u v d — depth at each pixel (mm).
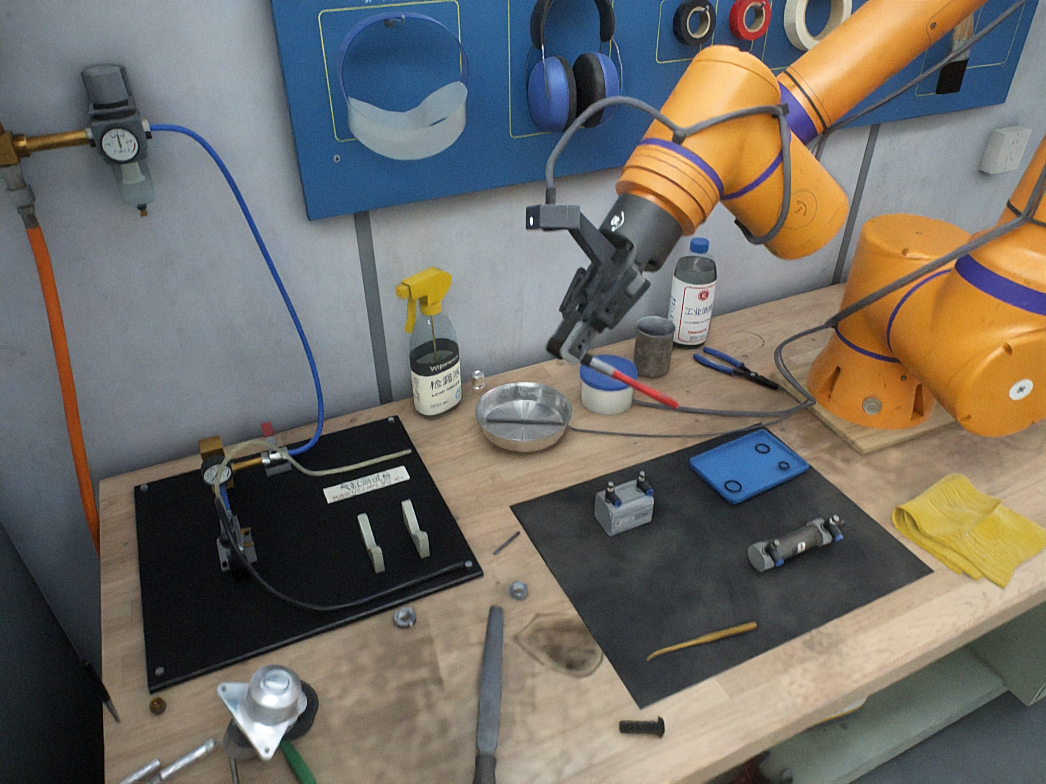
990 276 871
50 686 1106
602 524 1011
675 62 1124
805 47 1146
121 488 1087
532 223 723
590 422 1203
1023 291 849
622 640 866
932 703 1448
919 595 915
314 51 907
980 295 885
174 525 1012
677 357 1354
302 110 938
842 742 1388
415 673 836
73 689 1207
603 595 919
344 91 897
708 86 720
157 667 832
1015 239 860
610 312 735
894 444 1150
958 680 1488
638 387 774
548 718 791
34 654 1078
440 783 735
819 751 1375
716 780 1335
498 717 781
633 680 824
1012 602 903
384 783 736
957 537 970
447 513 1026
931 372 953
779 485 1074
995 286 868
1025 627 1411
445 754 760
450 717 793
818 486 1072
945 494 1036
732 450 1134
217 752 762
